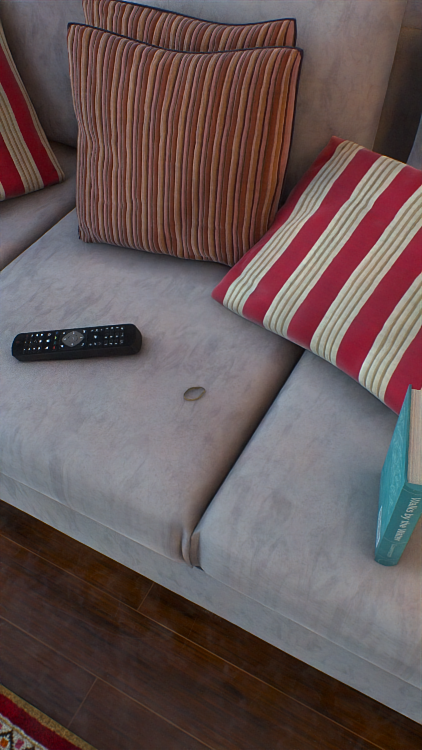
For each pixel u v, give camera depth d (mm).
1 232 1099
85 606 1095
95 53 870
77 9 1085
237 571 694
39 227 1126
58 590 1117
